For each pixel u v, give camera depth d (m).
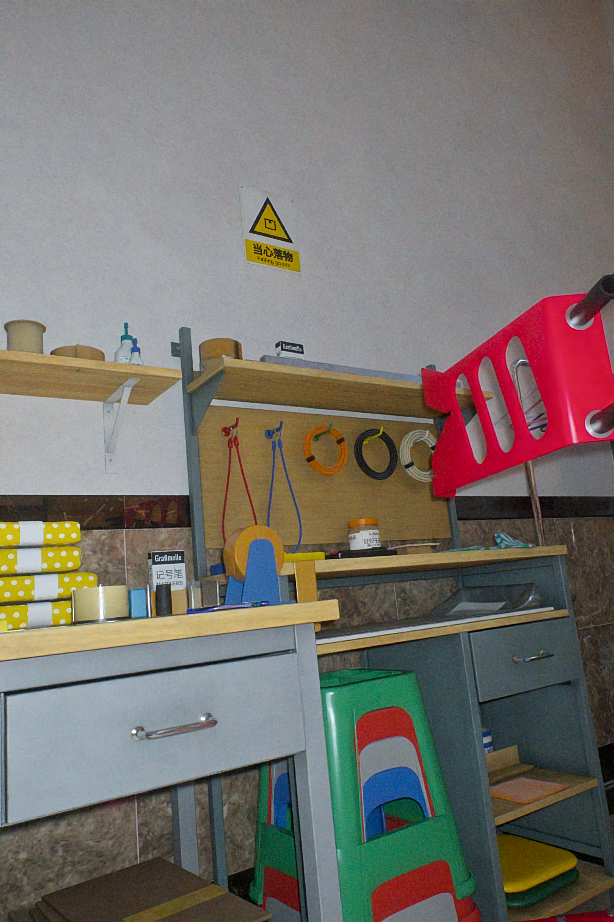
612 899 1.660
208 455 1.726
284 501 1.822
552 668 1.697
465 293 2.530
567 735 1.786
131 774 0.893
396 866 1.336
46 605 1.219
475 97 2.864
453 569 2.096
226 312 1.915
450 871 1.404
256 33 2.230
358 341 2.173
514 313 2.672
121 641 0.904
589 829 1.725
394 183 2.446
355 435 2.012
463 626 1.568
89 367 1.425
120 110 1.871
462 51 2.888
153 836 1.476
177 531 1.665
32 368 1.395
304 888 1.216
